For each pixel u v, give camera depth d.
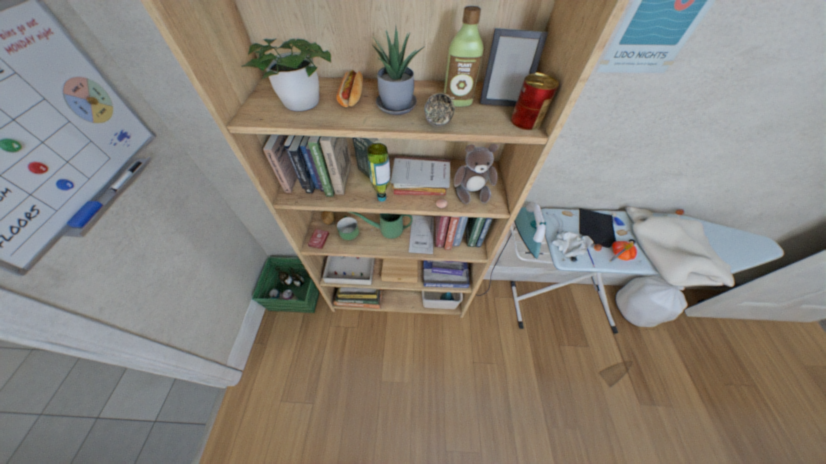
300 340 1.794
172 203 1.164
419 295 1.893
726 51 0.816
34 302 0.736
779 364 1.737
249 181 1.359
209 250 1.389
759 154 1.097
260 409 1.572
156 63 0.921
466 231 1.322
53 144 0.765
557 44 0.697
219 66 0.704
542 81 0.677
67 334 0.815
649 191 1.288
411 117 0.771
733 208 1.353
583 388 1.649
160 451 1.458
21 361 1.704
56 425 1.519
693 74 0.871
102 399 1.592
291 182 1.030
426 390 1.635
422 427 1.530
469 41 0.673
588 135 1.065
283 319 1.872
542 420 1.555
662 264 1.124
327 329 1.836
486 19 0.758
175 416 1.548
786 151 1.080
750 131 1.019
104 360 0.972
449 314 1.899
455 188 1.056
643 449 1.483
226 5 0.720
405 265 1.565
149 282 1.077
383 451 1.468
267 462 1.437
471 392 1.631
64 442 1.476
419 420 1.549
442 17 0.759
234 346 1.612
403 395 1.619
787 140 1.042
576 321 1.884
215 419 1.542
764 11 0.737
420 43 0.813
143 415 1.550
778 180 1.199
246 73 0.815
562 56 0.670
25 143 0.710
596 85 0.913
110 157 0.909
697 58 0.835
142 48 0.885
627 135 1.057
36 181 0.734
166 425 1.524
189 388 1.629
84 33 0.834
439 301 1.702
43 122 0.742
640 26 0.776
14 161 0.692
